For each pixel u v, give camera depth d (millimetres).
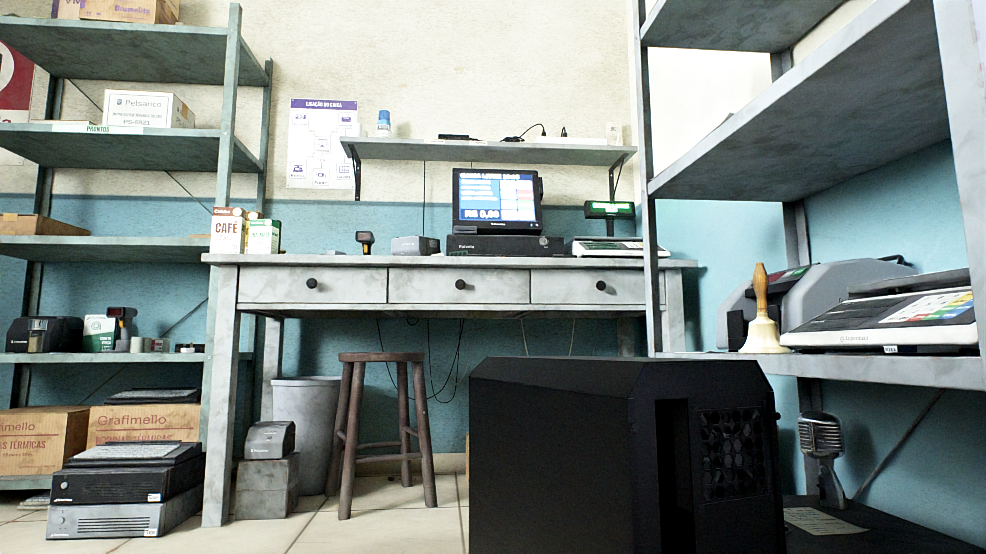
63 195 2188
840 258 1171
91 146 1959
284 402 1856
